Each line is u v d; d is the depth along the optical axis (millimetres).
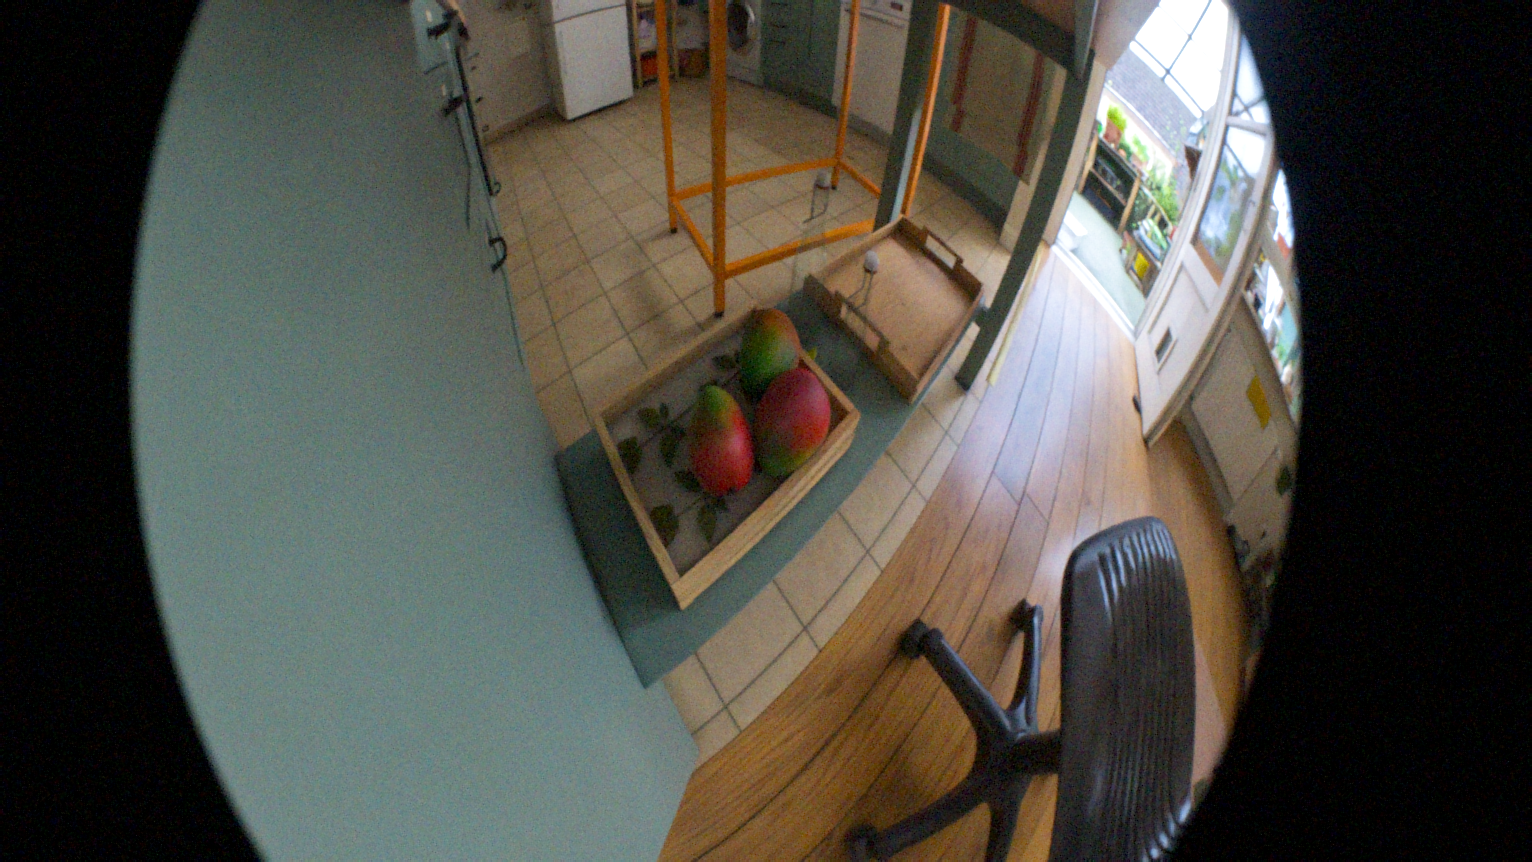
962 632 540
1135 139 1530
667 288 1147
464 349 233
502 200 1659
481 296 367
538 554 237
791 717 503
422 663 61
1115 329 1091
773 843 368
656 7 821
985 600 566
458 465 152
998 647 499
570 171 1771
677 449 498
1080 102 338
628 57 2296
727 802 419
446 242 253
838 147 1432
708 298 1116
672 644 399
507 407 330
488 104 2236
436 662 67
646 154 1824
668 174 1177
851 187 1596
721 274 969
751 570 453
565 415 875
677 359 557
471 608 106
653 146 1892
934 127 1601
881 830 318
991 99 618
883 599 611
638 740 225
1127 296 1327
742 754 470
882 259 841
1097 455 706
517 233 1423
